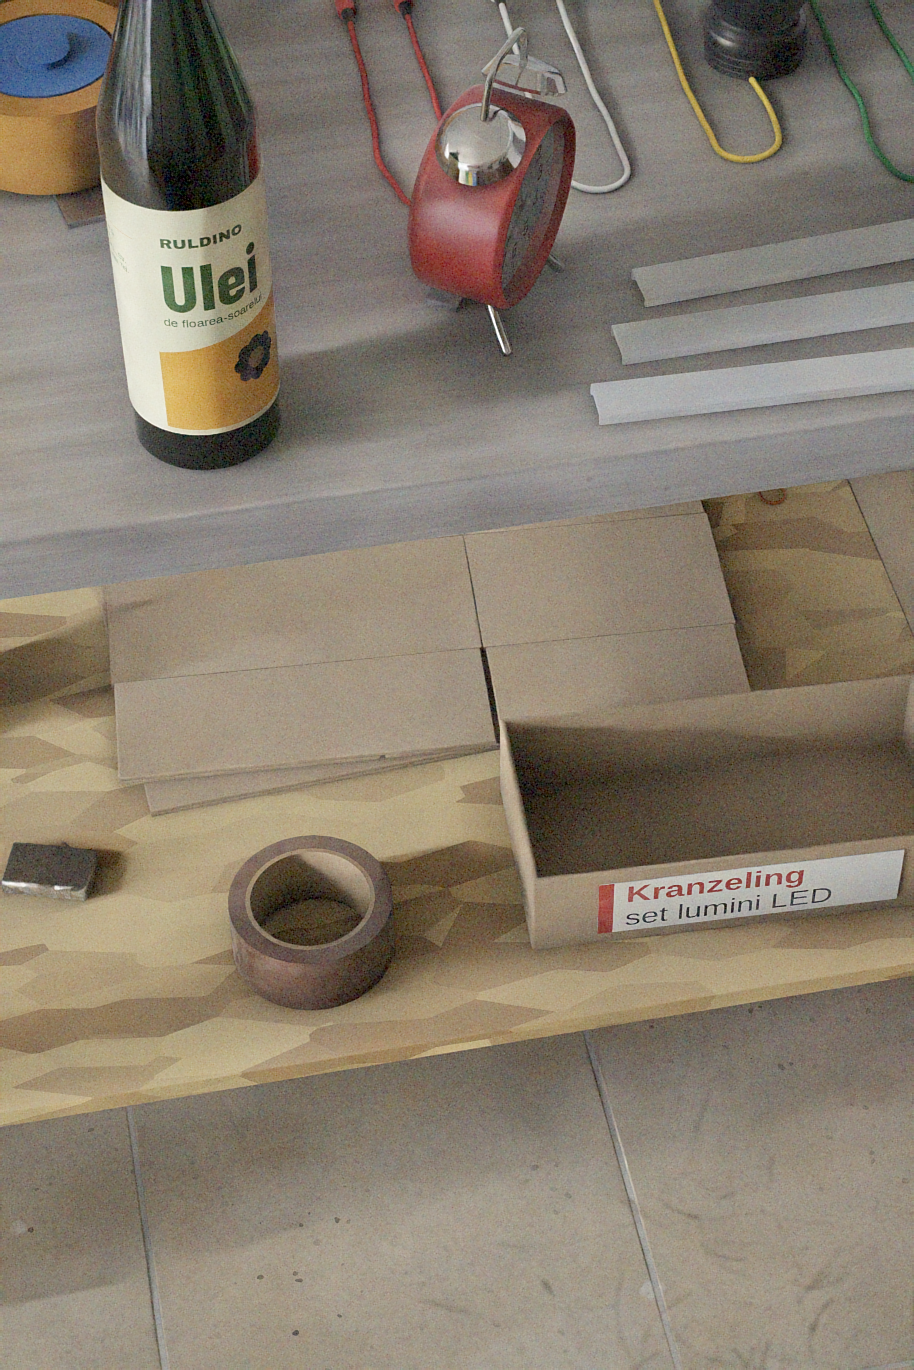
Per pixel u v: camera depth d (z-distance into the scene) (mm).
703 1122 1994
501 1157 1976
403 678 1956
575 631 1985
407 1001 1784
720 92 1511
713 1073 2023
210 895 1845
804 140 1481
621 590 2012
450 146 1283
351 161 1474
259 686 1952
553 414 1336
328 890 1834
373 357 1366
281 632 1988
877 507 2087
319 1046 1761
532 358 1364
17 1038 1768
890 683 1877
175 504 1297
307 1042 1763
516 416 1336
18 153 1430
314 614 1999
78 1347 1878
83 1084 1744
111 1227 1941
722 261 1404
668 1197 1952
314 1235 1935
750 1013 2058
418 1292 1904
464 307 1391
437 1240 1931
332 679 1956
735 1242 1927
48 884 1836
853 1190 1954
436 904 1837
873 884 1808
